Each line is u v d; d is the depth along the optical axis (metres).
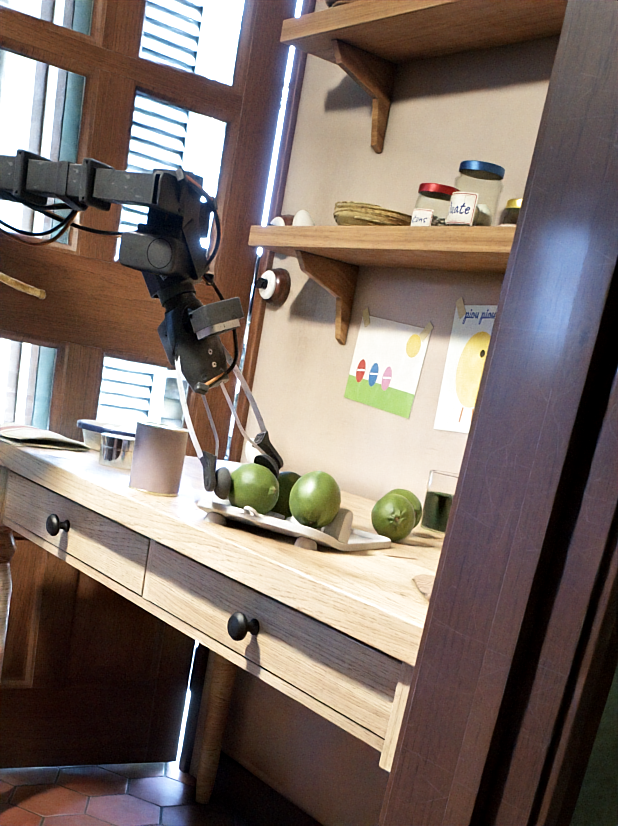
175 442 1.499
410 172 1.891
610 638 0.745
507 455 0.798
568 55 0.737
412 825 0.902
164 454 1.498
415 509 1.571
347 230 1.772
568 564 0.756
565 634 0.760
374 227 1.716
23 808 2.263
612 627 0.742
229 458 2.384
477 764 0.819
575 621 0.753
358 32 1.770
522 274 0.779
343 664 1.142
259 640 1.271
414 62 1.871
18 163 1.263
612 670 0.759
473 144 1.766
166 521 1.366
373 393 1.995
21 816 2.221
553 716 0.773
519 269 0.781
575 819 0.829
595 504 0.734
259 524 1.329
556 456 0.744
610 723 0.807
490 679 0.804
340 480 2.089
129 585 1.538
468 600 0.837
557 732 0.777
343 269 1.994
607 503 0.726
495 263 1.620
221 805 2.466
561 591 0.762
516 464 0.791
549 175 0.755
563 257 0.748
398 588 1.149
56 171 1.249
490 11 1.565
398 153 1.915
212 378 1.312
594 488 0.735
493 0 1.521
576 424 0.732
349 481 2.067
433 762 0.878
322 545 1.323
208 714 2.384
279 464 1.354
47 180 1.257
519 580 0.777
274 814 2.304
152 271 1.252
